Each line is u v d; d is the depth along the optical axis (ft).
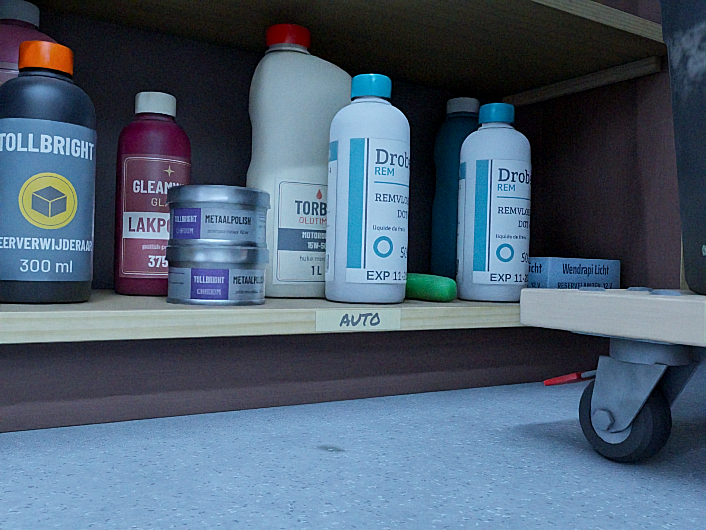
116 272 1.879
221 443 1.291
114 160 2.240
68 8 2.105
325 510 0.956
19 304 1.418
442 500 1.011
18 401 1.333
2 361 1.317
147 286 1.845
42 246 1.422
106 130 2.225
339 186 1.799
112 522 0.891
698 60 1.127
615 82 2.567
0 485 1.021
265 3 2.018
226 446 1.271
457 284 2.151
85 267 1.503
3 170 1.417
